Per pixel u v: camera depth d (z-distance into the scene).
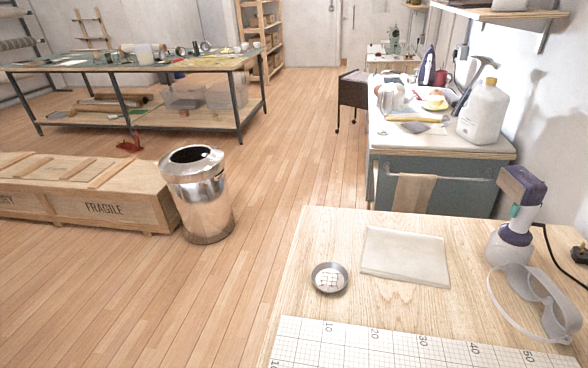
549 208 1.106
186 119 3.729
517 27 1.195
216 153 1.995
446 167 1.415
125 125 3.705
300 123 4.024
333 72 6.330
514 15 1.067
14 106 5.284
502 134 1.431
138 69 3.204
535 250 0.868
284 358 0.624
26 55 5.512
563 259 0.836
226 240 2.192
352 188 2.681
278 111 4.459
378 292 0.773
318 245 0.923
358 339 0.651
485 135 1.316
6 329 1.671
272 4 6.309
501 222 0.973
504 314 0.662
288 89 5.411
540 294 0.747
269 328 0.704
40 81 5.780
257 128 3.945
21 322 1.704
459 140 1.395
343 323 0.706
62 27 5.653
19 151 3.671
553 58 1.135
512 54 1.446
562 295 0.654
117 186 2.132
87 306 1.773
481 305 0.729
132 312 1.726
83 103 4.287
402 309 0.730
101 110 4.087
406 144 1.385
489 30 1.727
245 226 2.313
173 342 1.566
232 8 4.998
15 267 2.061
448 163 1.403
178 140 3.734
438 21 3.240
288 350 0.638
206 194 1.957
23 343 1.598
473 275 0.804
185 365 1.466
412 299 0.752
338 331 0.668
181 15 6.954
